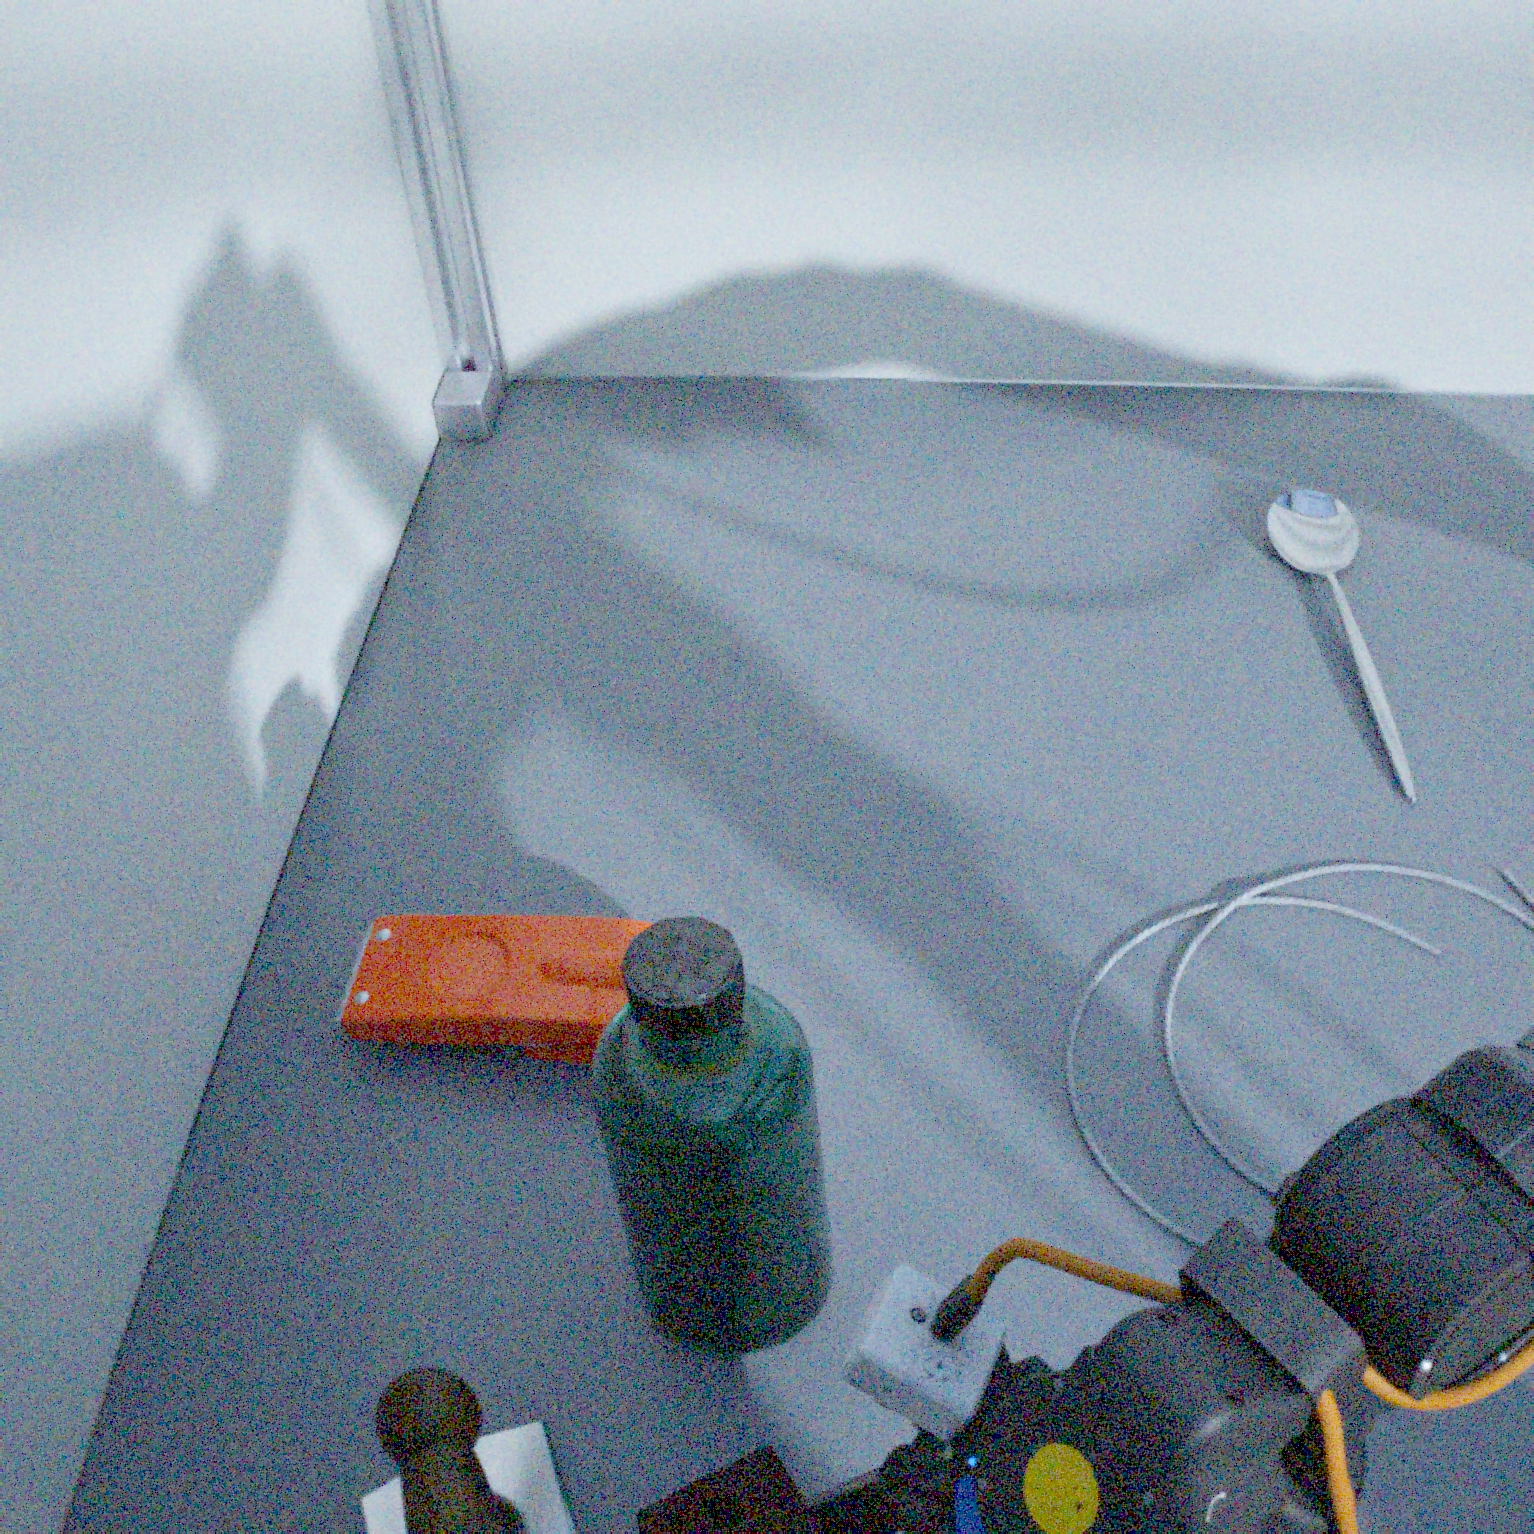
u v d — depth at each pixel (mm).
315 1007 936
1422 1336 508
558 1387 801
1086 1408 515
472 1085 902
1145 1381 505
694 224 1159
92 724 793
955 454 1167
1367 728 1005
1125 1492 504
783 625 1083
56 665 762
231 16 885
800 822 990
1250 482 1134
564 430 1208
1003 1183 850
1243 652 1046
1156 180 1106
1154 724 1017
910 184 1126
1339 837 960
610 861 983
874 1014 912
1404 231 1108
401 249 1129
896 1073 890
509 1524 743
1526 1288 519
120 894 822
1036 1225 835
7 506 720
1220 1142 854
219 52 875
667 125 1117
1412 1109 543
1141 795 986
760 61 1084
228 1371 814
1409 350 1161
